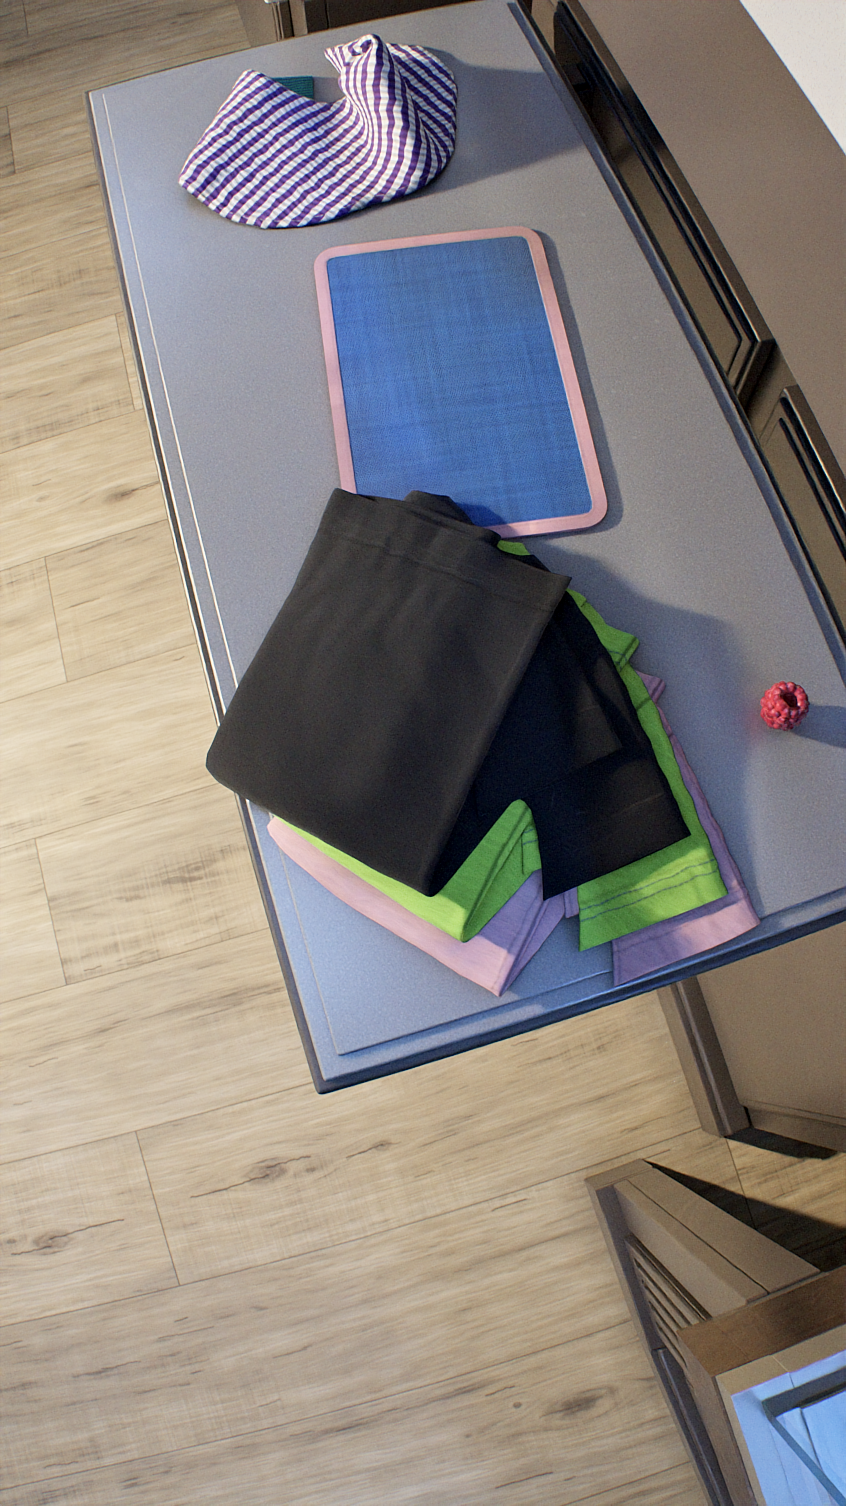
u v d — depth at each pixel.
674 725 0.476
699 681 0.482
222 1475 1.042
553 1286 1.113
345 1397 1.073
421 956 0.446
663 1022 1.201
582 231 0.558
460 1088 1.178
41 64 1.654
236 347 0.534
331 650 0.466
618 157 0.637
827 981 0.715
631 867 0.450
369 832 0.429
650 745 0.460
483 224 0.559
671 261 0.616
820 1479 0.359
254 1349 1.087
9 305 1.489
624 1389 1.078
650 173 0.602
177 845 1.256
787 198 0.430
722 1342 0.509
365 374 0.525
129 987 1.205
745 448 0.520
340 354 0.529
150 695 1.310
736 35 0.416
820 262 0.423
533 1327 1.099
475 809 0.443
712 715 0.477
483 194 0.566
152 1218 1.128
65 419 1.428
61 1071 1.175
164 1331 1.090
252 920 1.231
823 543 0.545
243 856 1.253
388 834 0.429
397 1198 1.141
